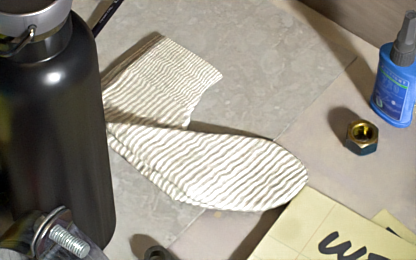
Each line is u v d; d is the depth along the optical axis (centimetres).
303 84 85.3
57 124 62.7
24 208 70.2
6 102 61.1
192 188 77.0
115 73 85.5
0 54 58.5
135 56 86.5
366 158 81.3
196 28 89.0
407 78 78.3
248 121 83.1
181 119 82.0
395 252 75.5
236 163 79.6
